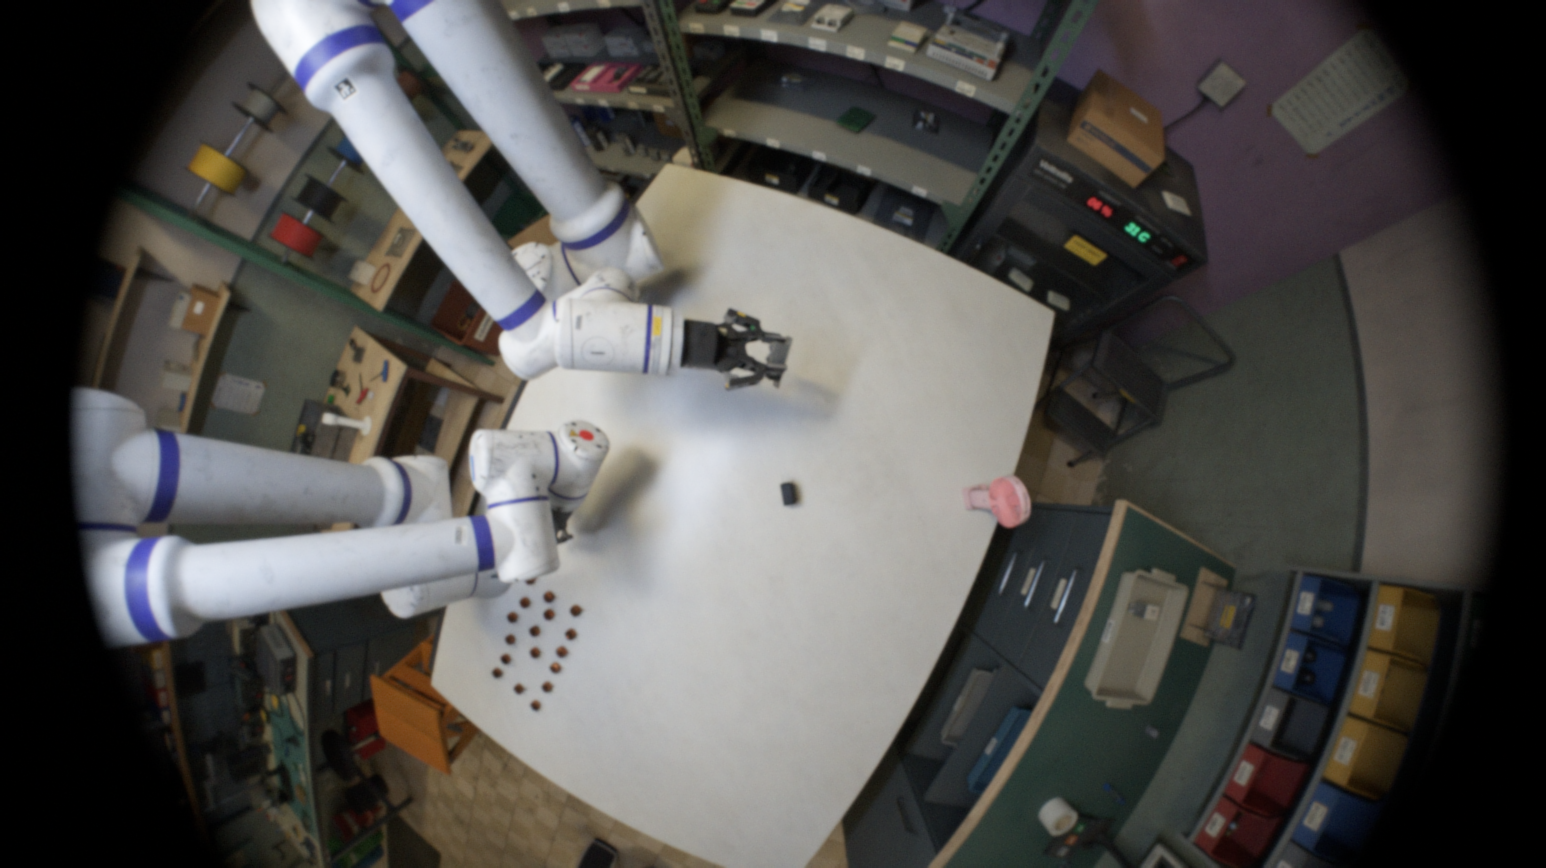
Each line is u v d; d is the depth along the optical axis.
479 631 0.736
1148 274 0.657
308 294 0.766
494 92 0.271
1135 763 0.535
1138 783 0.521
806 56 0.884
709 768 0.686
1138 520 0.637
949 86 0.529
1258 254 0.627
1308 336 0.518
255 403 0.655
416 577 0.312
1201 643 0.567
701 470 0.797
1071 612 0.685
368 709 1.206
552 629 0.741
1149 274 0.654
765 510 0.782
